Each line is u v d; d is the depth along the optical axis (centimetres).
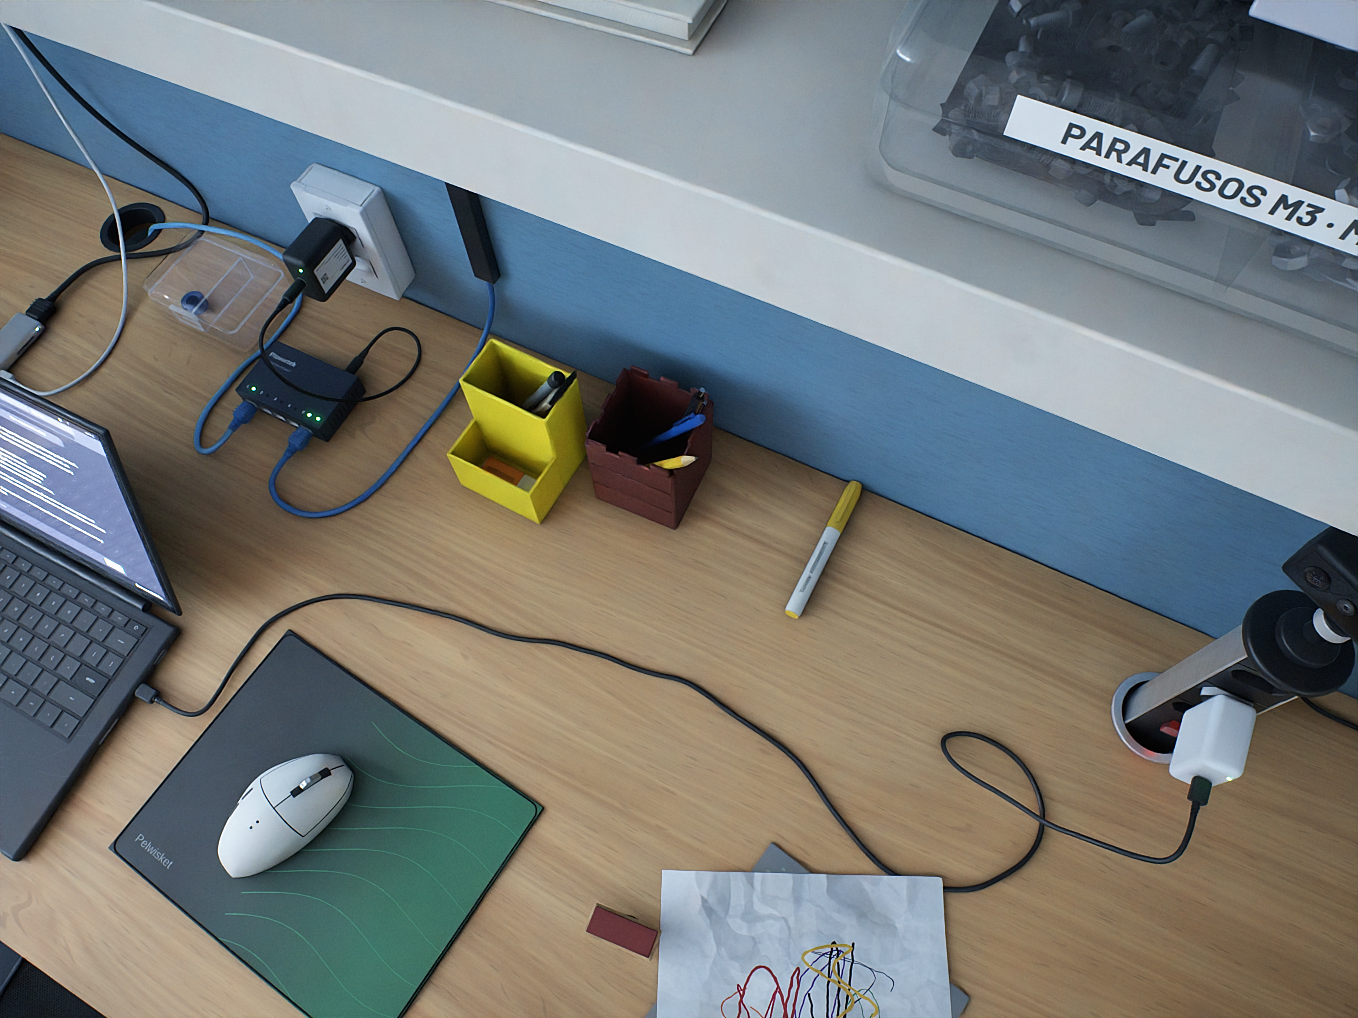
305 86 20.4
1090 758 71.8
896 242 16.8
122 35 22.0
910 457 75.2
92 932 67.3
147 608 77.6
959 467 73.1
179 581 79.7
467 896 68.0
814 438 79.6
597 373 87.9
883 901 67.3
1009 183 17.5
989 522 77.8
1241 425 16.0
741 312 69.4
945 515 80.2
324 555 80.6
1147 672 74.4
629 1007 64.8
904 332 18.2
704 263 19.3
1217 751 58.4
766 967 65.5
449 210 76.0
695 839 69.8
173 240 96.9
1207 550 66.9
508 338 90.3
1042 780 71.2
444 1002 65.1
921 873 68.4
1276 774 70.9
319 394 84.7
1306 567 49.8
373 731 73.5
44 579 78.6
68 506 71.8
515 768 72.3
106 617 77.0
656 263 69.2
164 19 20.7
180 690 75.4
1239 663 58.3
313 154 78.3
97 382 89.1
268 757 72.6
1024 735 72.7
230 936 66.9
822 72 18.9
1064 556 76.7
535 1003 65.0
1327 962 64.9
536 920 67.5
